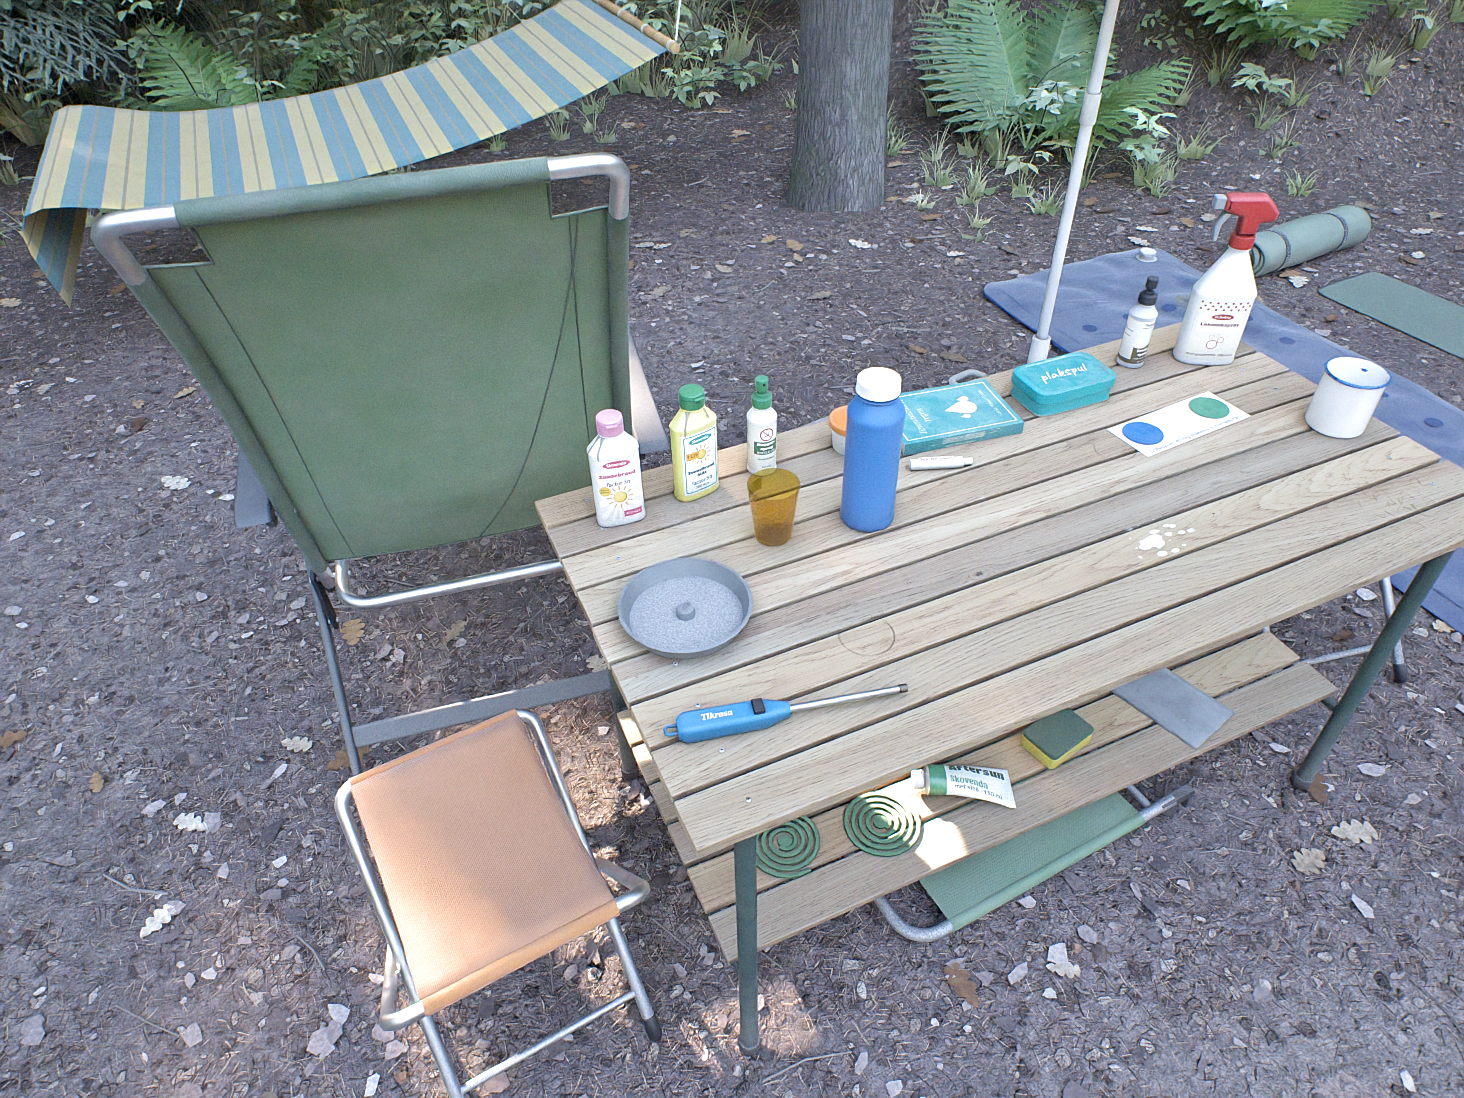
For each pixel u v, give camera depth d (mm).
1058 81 3961
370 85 3231
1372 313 2932
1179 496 1315
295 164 2732
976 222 3481
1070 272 3146
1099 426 1445
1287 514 1284
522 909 1136
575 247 1120
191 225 911
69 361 2908
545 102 2783
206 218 909
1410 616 1402
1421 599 1379
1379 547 1227
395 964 1305
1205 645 1113
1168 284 3070
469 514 1492
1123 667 1087
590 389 1363
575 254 1131
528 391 1306
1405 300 2988
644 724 1044
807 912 1308
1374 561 1208
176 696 1898
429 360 1207
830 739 1032
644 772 1487
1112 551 1234
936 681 1079
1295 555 1220
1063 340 2819
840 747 1014
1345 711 1546
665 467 1394
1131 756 1486
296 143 2864
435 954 1098
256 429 1268
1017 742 1512
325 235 998
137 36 4132
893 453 1197
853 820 1409
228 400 1190
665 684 1085
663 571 1209
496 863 1195
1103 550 1236
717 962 1475
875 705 1055
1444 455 2369
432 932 1124
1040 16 4044
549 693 1719
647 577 1199
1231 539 1246
